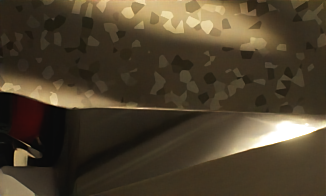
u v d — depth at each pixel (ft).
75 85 0.360
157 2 0.343
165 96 0.356
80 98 0.362
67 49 0.356
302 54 0.341
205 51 0.347
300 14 0.336
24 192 0.339
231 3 0.339
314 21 0.336
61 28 0.353
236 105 0.352
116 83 0.357
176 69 0.351
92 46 0.354
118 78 0.356
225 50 0.345
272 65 0.344
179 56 0.349
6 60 0.362
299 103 0.347
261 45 0.342
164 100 0.356
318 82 0.343
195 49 0.347
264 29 0.340
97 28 0.351
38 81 0.363
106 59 0.355
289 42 0.340
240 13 0.339
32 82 0.363
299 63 0.342
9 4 0.354
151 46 0.350
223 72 0.348
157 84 0.354
